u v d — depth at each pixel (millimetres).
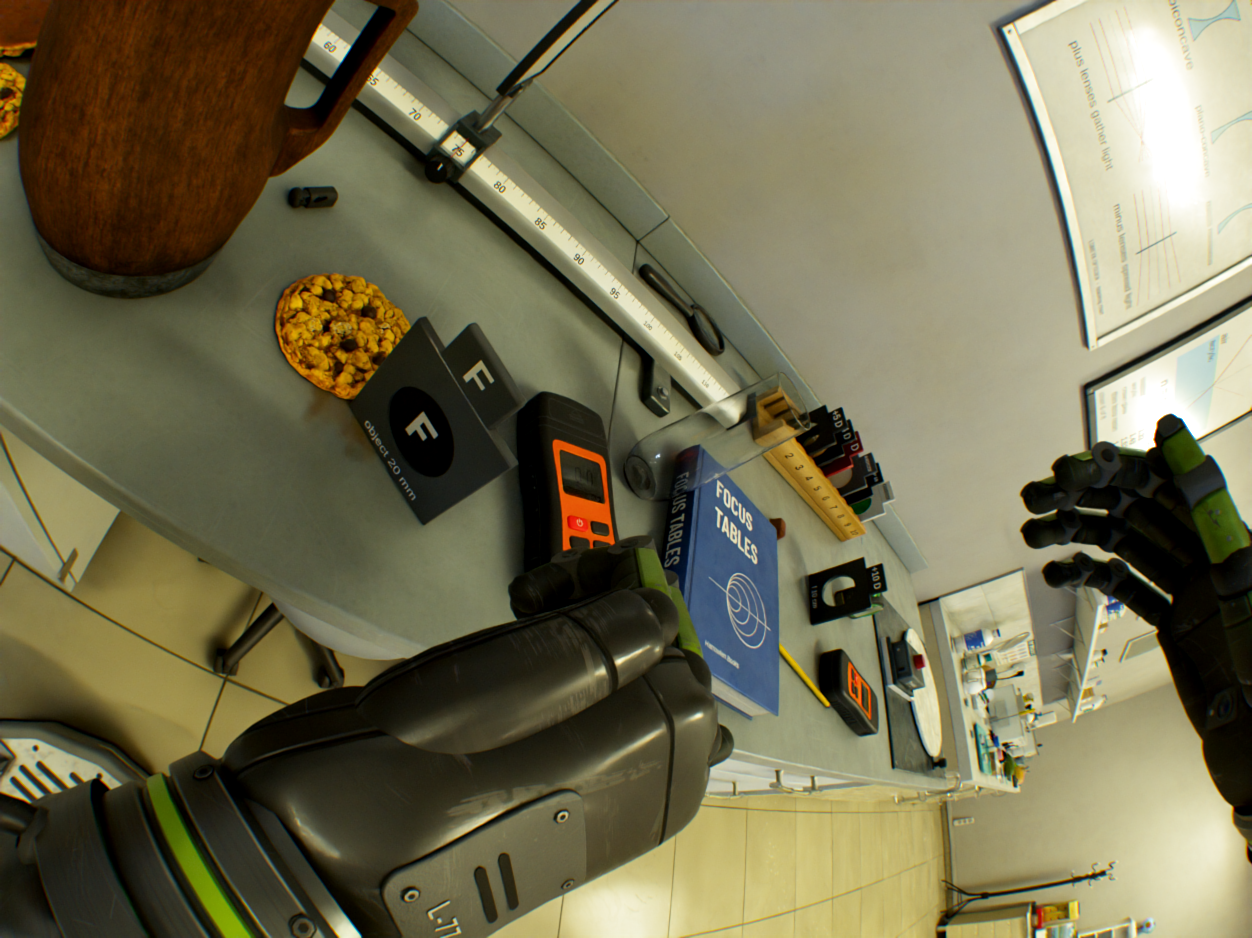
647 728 93
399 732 74
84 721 507
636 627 97
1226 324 553
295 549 208
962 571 1349
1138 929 1704
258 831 53
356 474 248
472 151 381
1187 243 485
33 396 131
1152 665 2228
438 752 75
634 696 96
